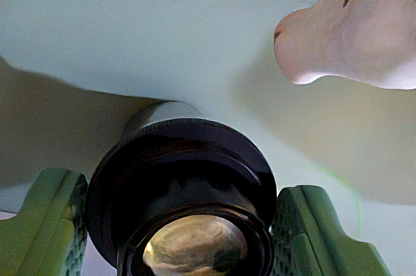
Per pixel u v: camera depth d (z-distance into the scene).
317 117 0.152
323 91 0.148
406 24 0.059
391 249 0.188
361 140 0.159
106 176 0.101
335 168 0.163
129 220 0.089
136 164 0.097
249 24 0.133
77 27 0.125
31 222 0.083
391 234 0.184
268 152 0.154
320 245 0.086
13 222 0.082
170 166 0.097
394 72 0.065
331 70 0.072
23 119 0.133
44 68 0.128
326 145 0.158
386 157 0.165
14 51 0.124
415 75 0.064
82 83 0.132
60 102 0.133
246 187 0.105
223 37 0.134
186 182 0.090
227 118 0.146
